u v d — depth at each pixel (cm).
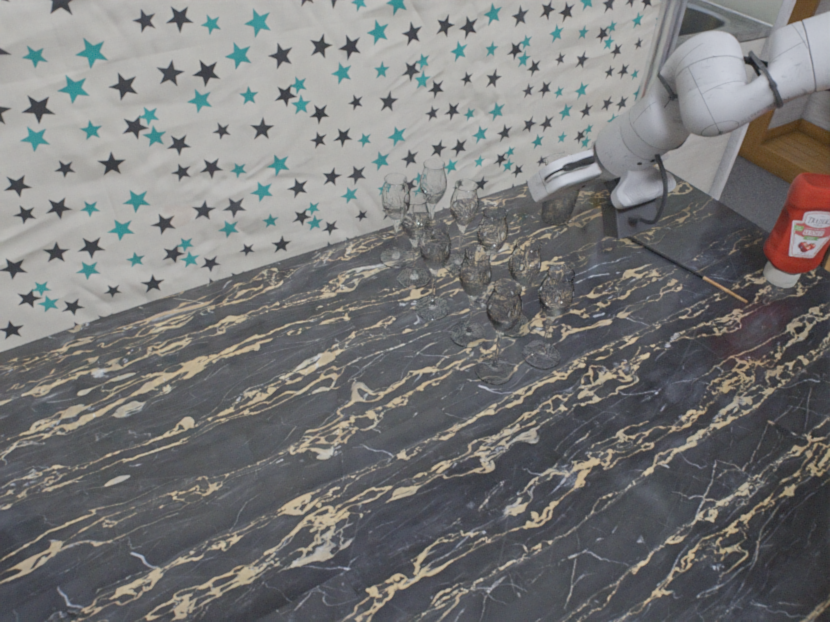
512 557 53.6
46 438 60.3
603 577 52.4
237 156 71.3
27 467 57.6
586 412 66.2
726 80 56.5
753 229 95.0
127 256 71.2
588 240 90.8
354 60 72.1
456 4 75.0
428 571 52.3
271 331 73.5
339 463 60.0
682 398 68.2
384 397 66.5
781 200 255.8
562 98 95.5
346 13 68.1
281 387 67.0
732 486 59.7
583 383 69.3
